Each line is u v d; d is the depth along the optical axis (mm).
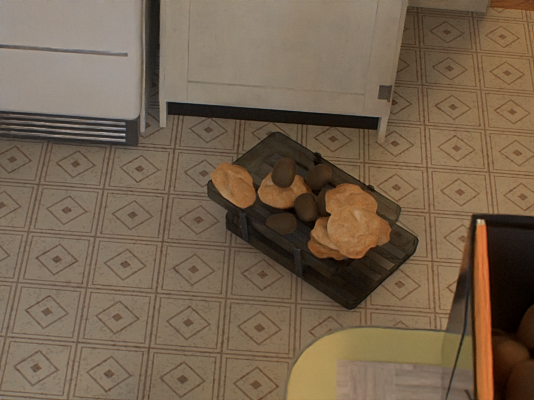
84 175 3284
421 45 3702
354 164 3364
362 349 1991
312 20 3128
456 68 3643
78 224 3172
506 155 3419
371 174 3343
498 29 3772
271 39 3171
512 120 3512
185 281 3071
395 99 3541
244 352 2941
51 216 3185
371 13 3106
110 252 3118
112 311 2998
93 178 3279
